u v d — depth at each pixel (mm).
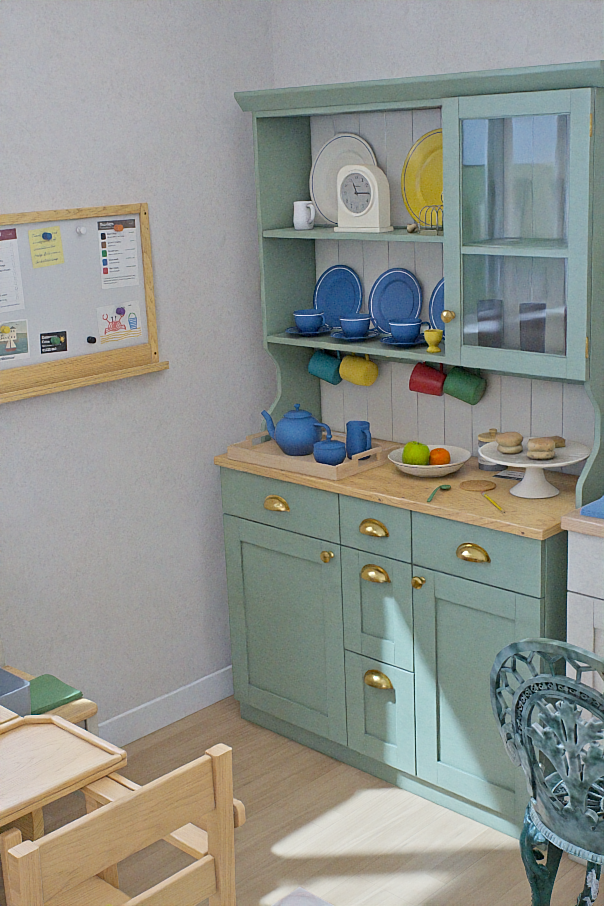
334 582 3292
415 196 3312
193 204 3522
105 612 3510
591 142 2681
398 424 3574
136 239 3382
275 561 3460
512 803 3002
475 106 2867
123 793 1952
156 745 3615
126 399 3451
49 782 1971
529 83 2754
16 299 3132
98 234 3286
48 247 3178
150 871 2986
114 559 3505
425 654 3106
